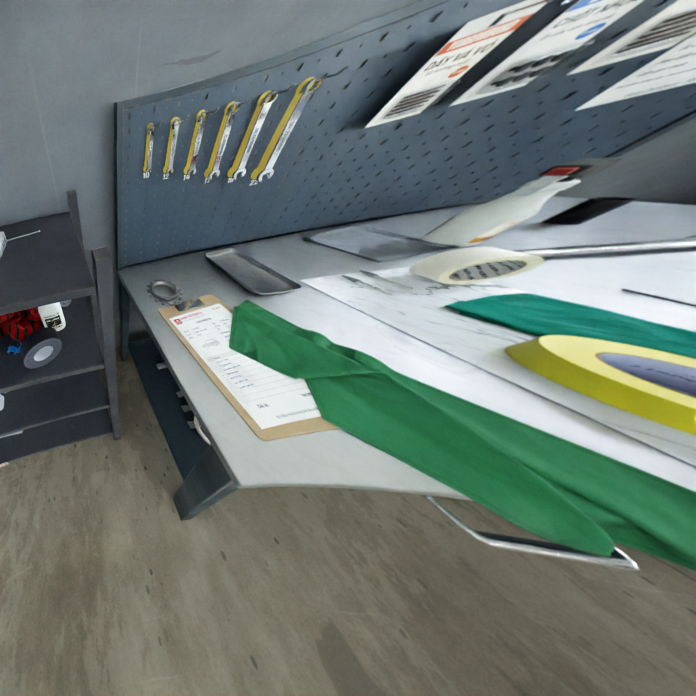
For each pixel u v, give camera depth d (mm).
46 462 1074
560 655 824
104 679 781
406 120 709
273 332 598
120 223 770
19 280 457
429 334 588
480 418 482
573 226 821
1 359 680
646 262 715
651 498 434
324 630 805
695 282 672
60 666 800
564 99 748
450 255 660
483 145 797
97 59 542
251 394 500
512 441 463
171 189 721
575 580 895
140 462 1026
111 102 597
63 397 868
